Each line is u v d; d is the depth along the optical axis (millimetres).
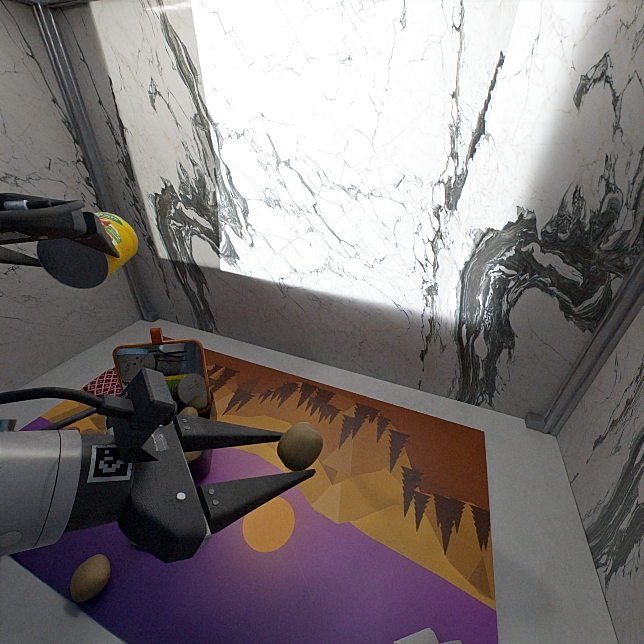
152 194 815
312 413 720
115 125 753
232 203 735
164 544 185
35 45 673
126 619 412
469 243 580
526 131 472
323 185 631
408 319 707
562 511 543
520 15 417
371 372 828
